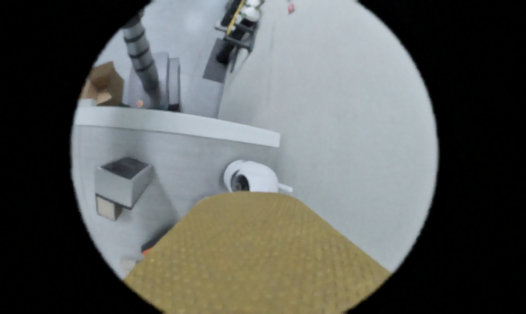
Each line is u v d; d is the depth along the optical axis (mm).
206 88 1119
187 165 236
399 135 120
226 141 279
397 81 103
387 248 93
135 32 172
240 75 788
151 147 192
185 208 237
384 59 113
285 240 50
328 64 249
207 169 261
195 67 1013
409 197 89
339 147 238
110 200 75
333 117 252
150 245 157
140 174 127
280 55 426
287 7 364
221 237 53
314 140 298
